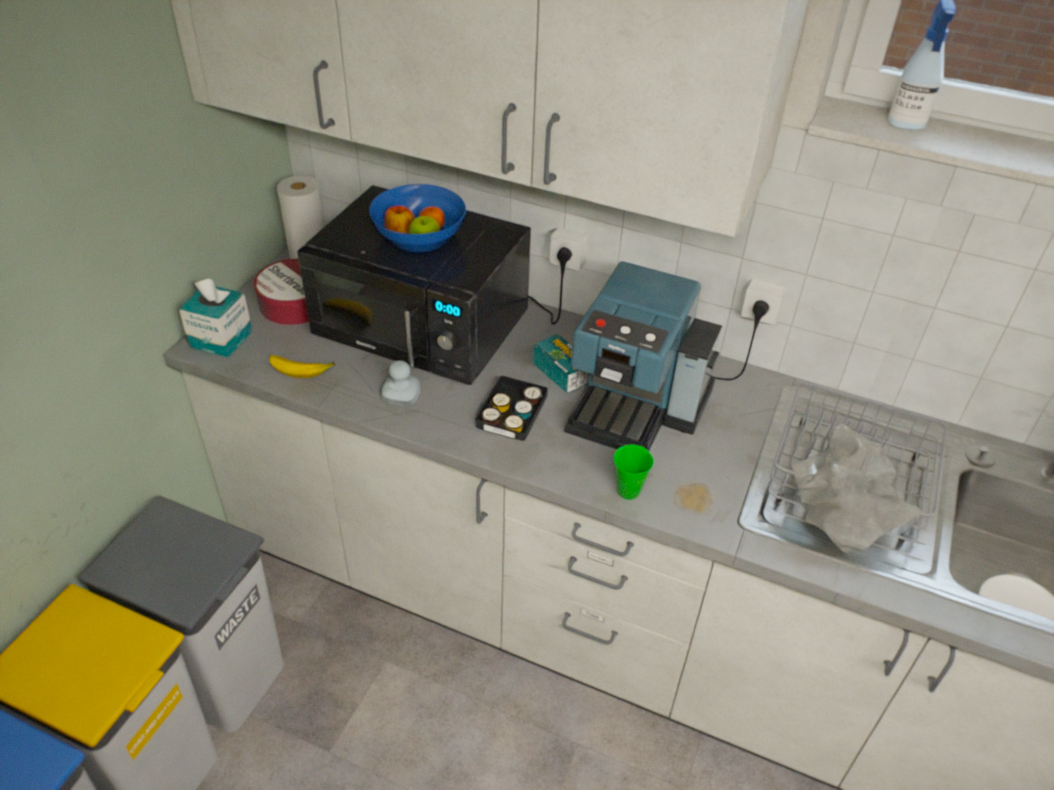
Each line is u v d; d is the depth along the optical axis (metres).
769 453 2.058
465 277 2.068
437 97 1.806
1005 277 1.882
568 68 1.652
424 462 2.148
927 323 2.020
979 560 2.067
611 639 2.247
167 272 2.180
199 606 2.093
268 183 2.445
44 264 1.836
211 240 2.296
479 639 2.692
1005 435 2.117
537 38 1.648
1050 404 2.021
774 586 1.912
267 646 2.476
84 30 1.758
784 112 1.864
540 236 2.311
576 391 2.194
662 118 1.637
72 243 1.886
